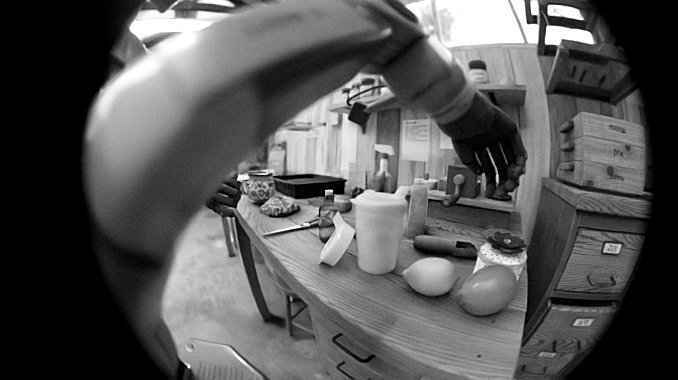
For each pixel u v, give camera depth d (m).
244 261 0.701
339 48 0.066
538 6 0.173
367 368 0.299
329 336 0.389
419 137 0.848
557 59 0.209
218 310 0.692
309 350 0.625
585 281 0.129
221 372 0.212
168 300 0.516
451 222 0.487
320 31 0.059
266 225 0.402
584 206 0.152
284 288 0.569
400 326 0.151
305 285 0.215
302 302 1.013
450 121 0.160
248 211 0.481
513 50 0.492
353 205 0.647
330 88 0.100
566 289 0.158
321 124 1.182
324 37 0.060
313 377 0.453
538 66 0.434
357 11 0.081
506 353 0.080
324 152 1.244
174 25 0.565
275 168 1.367
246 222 0.403
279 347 0.595
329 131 1.270
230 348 0.341
